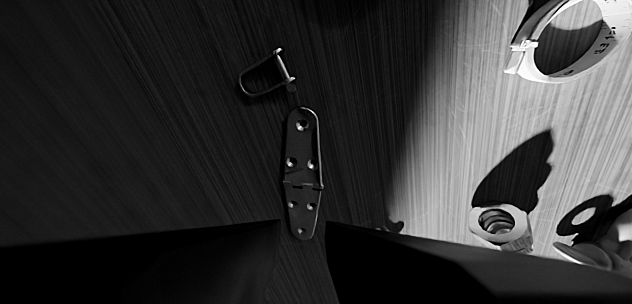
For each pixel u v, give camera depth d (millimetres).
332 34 137
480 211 174
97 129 139
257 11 137
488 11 120
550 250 192
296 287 278
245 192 212
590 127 140
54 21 127
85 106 135
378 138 165
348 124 163
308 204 201
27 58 114
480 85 138
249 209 222
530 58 117
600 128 140
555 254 193
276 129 174
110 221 139
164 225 173
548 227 181
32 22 118
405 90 146
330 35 137
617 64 123
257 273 62
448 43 130
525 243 148
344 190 193
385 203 194
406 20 128
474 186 173
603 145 144
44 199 112
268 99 163
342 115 161
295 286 277
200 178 212
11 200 102
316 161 178
